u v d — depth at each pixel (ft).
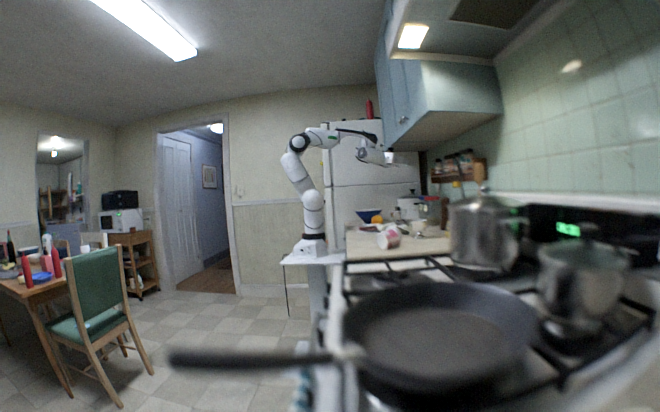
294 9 4.243
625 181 1.010
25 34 1.940
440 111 2.722
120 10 2.773
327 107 8.659
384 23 4.059
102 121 8.229
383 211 6.219
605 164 1.211
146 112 8.613
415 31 2.151
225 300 8.843
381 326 1.211
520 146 2.421
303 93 8.689
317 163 8.799
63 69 3.854
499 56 2.375
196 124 9.053
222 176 16.045
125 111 7.946
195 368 0.572
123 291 4.021
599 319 0.669
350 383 0.954
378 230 4.234
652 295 0.560
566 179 1.723
